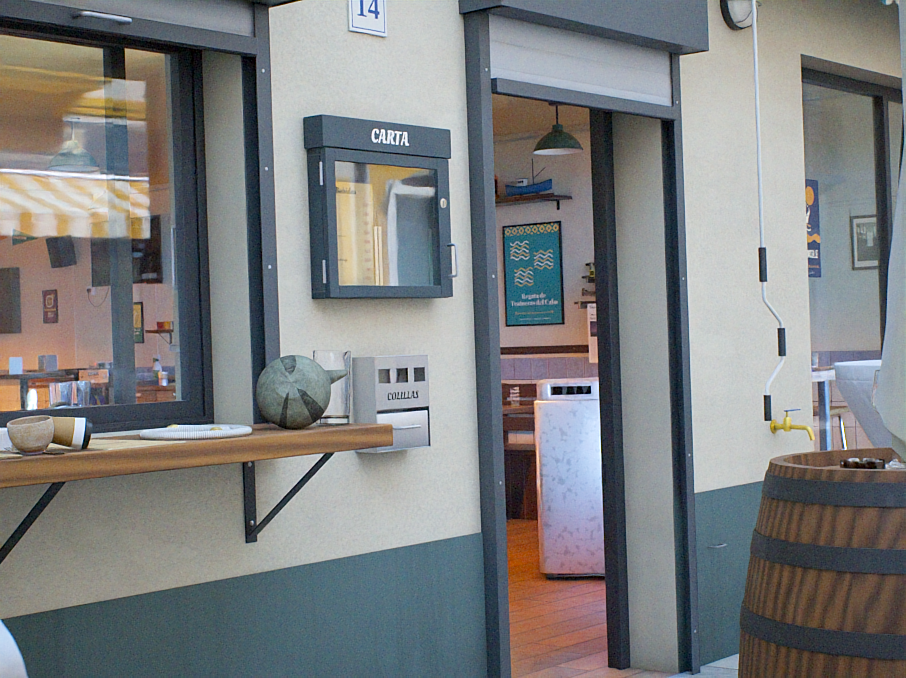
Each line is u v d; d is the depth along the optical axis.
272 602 4.024
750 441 5.893
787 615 2.758
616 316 5.592
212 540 3.885
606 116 5.577
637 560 5.578
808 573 2.733
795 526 2.779
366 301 4.327
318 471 4.170
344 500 4.242
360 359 4.254
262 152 3.968
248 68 4.008
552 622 6.533
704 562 5.613
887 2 6.250
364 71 4.344
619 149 5.588
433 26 4.571
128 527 3.691
